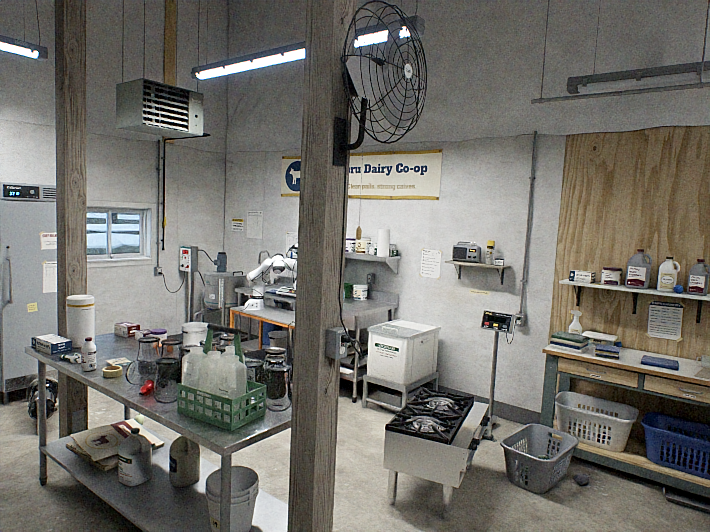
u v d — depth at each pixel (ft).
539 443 12.459
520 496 10.813
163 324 20.689
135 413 14.166
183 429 6.758
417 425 10.319
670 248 12.224
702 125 11.709
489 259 14.687
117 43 17.990
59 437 11.475
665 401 12.445
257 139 20.934
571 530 9.686
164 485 9.071
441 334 16.193
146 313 20.029
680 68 10.110
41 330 14.685
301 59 19.179
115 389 8.021
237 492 7.508
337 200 6.400
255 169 21.217
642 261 12.092
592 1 12.919
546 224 14.004
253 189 21.355
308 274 6.454
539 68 13.706
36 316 14.541
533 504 10.527
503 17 14.345
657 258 12.403
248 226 21.639
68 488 10.298
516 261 14.575
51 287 14.788
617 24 12.660
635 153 12.582
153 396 7.806
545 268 14.080
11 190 13.721
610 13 12.730
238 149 21.789
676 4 11.859
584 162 13.321
